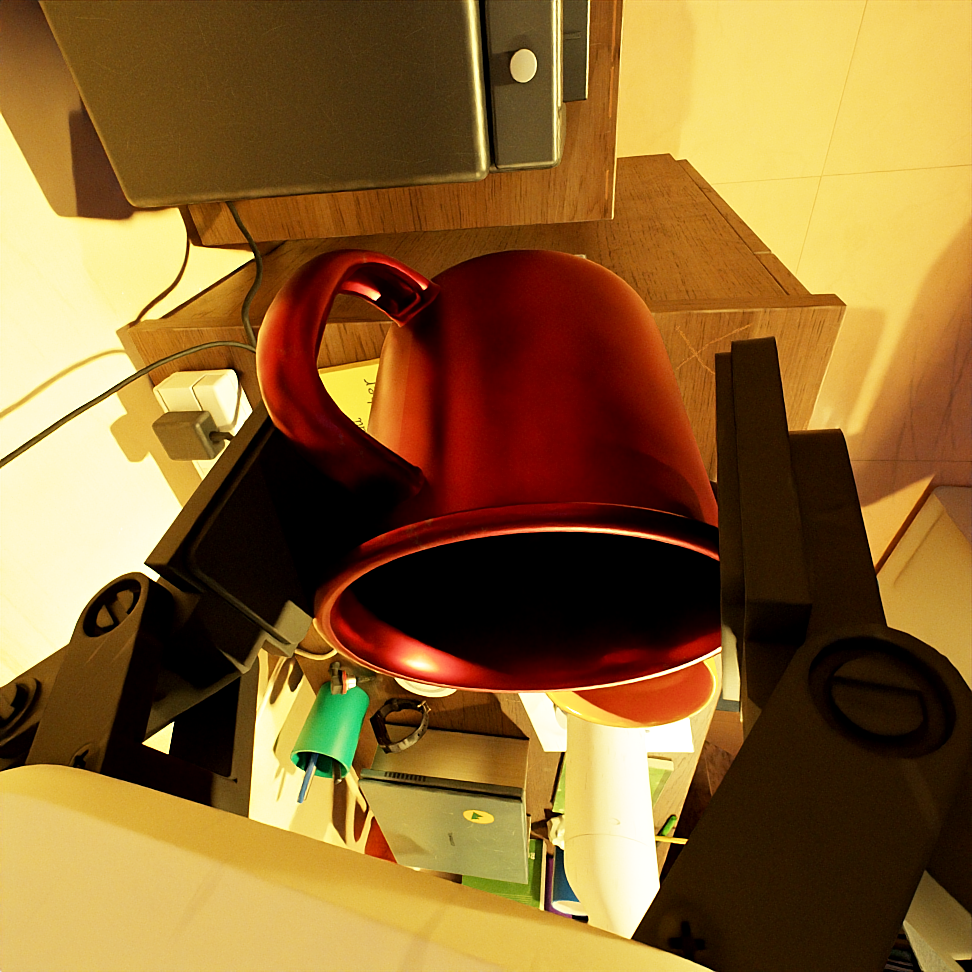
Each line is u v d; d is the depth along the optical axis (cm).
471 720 77.3
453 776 74.6
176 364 46.5
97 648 7.4
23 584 38.5
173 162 35.2
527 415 9.1
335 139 33.0
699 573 12.2
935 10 79.9
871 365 113.3
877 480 129.9
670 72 88.7
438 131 32.0
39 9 39.0
